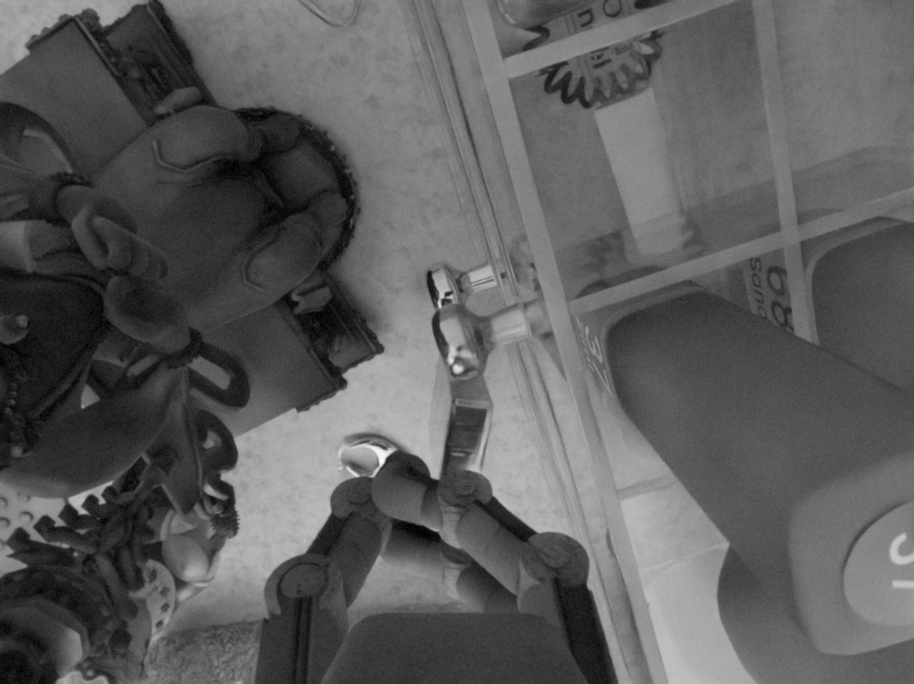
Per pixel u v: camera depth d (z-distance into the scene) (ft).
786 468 0.175
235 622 0.865
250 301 0.489
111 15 0.611
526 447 0.814
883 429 0.174
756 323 0.259
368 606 0.877
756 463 0.184
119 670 0.566
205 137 0.448
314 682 0.374
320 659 0.389
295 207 0.608
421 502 0.484
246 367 0.546
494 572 0.442
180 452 0.447
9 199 0.352
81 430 0.347
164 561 0.687
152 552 0.689
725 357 0.239
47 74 0.458
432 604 0.886
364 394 0.769
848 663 0.332
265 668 0.387
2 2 0.600
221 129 0.454
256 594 0.853
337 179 0.614
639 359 0.274
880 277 0.271
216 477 0.479
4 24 0.606
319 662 0.387
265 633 0.413
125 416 0.384
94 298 0.413
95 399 0.526
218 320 0.489
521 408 0.795
